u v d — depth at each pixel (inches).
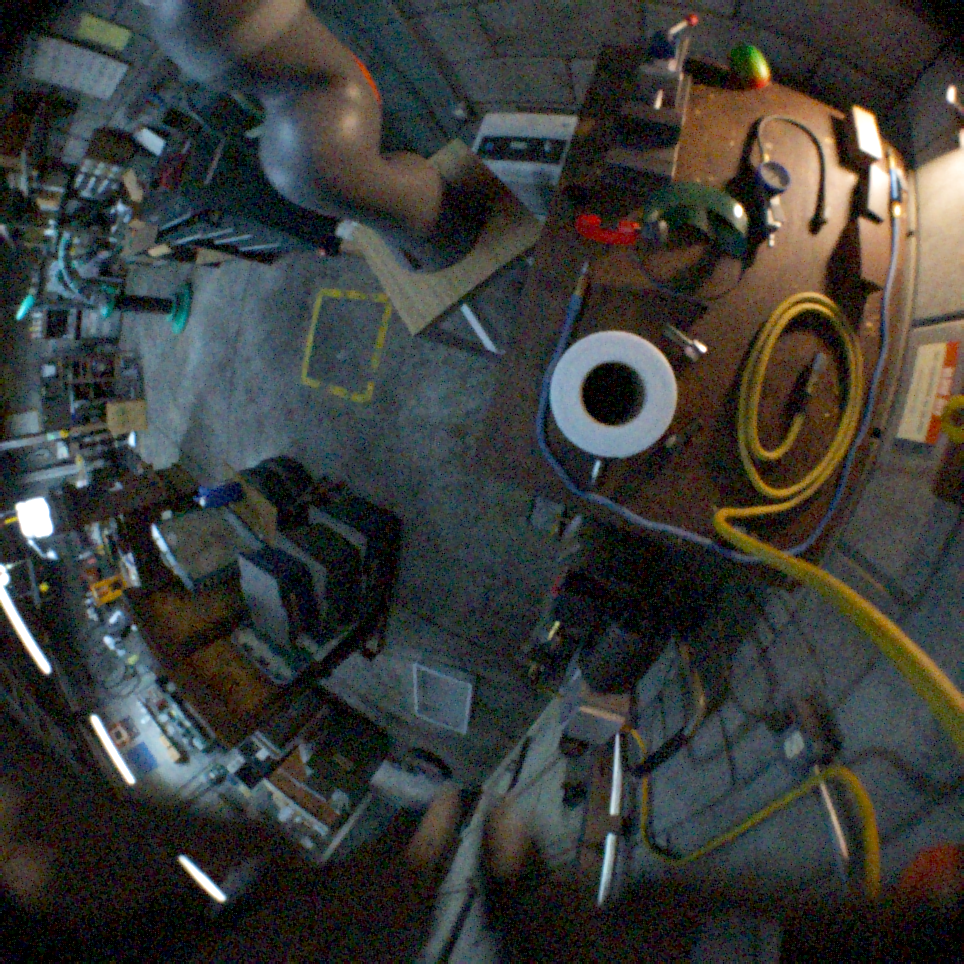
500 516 61.29
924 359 8.51
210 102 19.72
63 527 50.23
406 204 16.81
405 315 26.91
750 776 11.81
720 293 14.67
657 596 24.54
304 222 47.03
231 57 3.57
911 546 8.38
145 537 81.62
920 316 8.53
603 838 17.63
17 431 79.25
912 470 9.28
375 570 64.55
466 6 12.04
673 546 18.77
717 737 16.96
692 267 14.85
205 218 34.54
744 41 7.72
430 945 24.77
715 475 17.07
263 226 40.77
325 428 71.13
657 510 18.70
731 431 16.24
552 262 17.46
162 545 49.07
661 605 23.90
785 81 9.24
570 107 25.11
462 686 75.56
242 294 73.63
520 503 59.45
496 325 53.78
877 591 9.82
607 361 14.15
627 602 24.95
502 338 53.98
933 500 7.51
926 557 7.23
